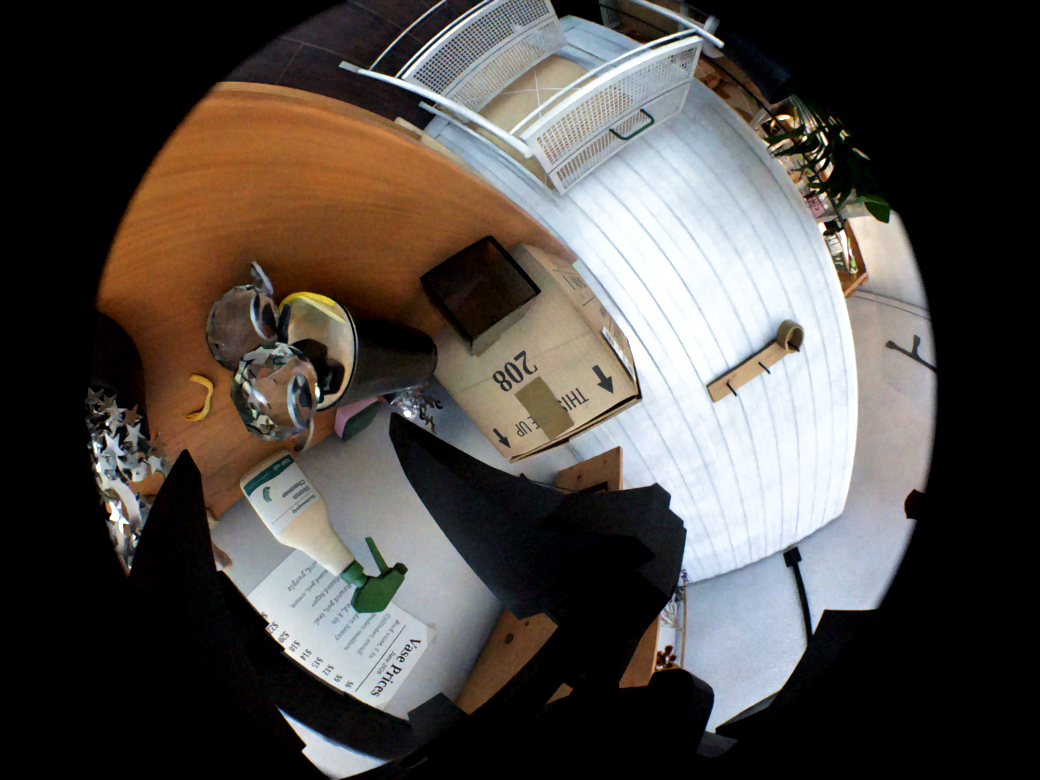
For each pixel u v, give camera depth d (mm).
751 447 630
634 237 561
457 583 374
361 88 251
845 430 360
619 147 367
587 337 274
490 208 158
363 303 156
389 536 345
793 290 376
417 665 219
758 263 416
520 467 683
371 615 238
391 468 419
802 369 443
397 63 219
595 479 605
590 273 660
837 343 322
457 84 292
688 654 599
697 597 909
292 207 53
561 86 351
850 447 344
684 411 703
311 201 58
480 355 341
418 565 349
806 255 301
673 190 445
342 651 165
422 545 377
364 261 119
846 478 367
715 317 548
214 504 123
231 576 116
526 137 246
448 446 66
